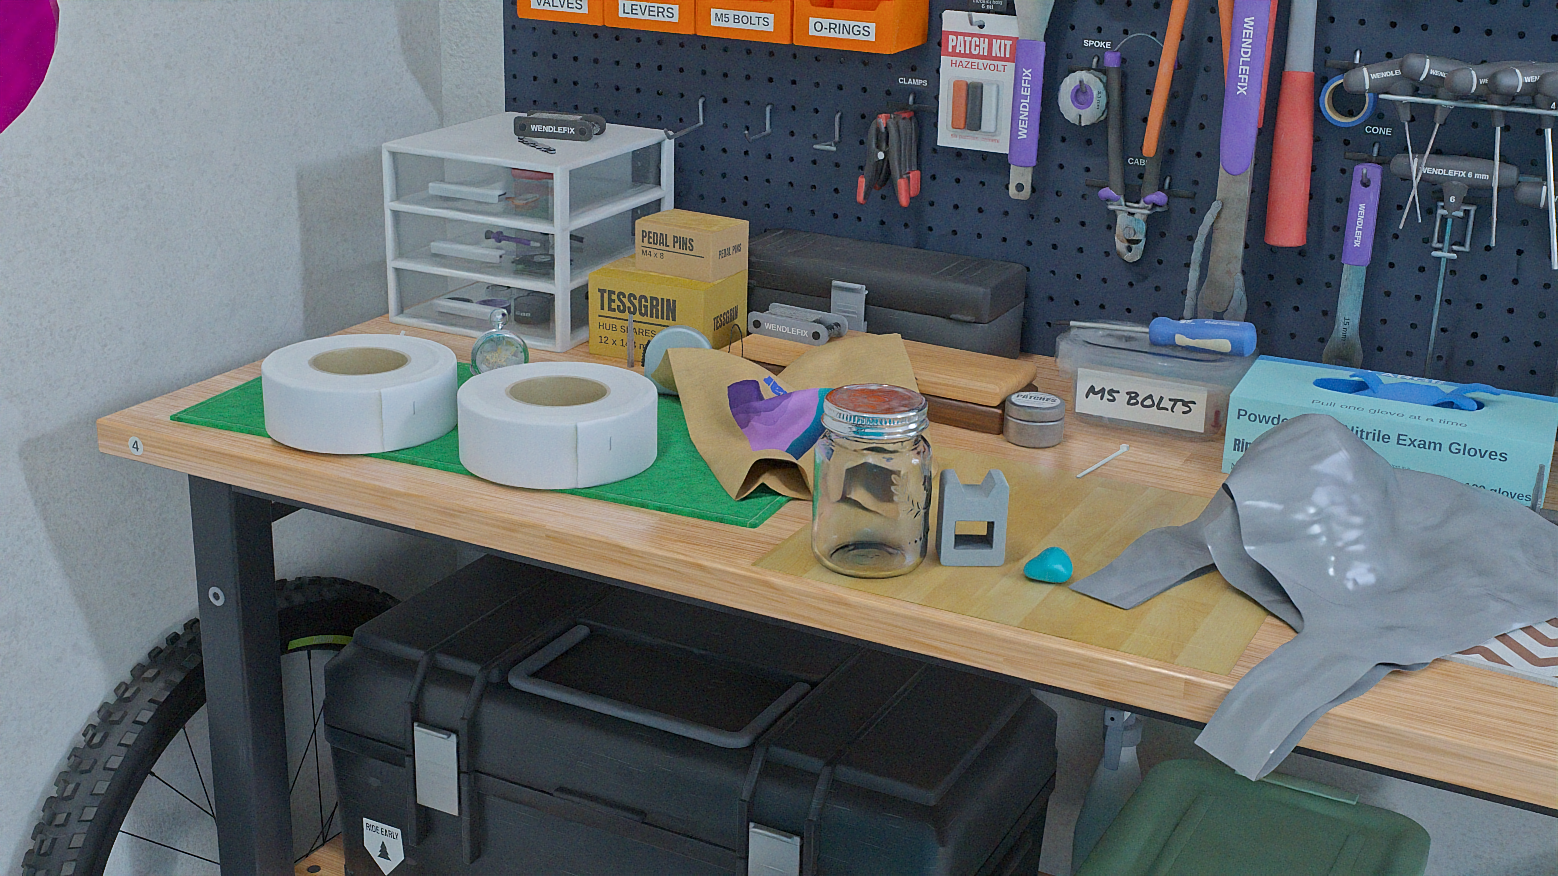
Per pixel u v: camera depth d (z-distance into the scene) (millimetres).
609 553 1355
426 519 1427
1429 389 1492
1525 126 1552
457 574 1865
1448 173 1547
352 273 2002
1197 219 1701
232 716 1697
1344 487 1307
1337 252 1651
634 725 1610
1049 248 1774
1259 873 1546
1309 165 1603
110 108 1666
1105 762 1710
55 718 1735
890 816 1500
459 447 1480
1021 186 1770
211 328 1827
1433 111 1581
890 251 1804
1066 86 1694
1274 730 1128
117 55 1662
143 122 1703
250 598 1664
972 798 1535
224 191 1810
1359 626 1216
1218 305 1628
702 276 1731
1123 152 1715
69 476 1699
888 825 1498
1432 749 1111
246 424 1551
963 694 1651
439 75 2075
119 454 1564
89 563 1739
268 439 1531
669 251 1742
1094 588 1285
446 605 1796
